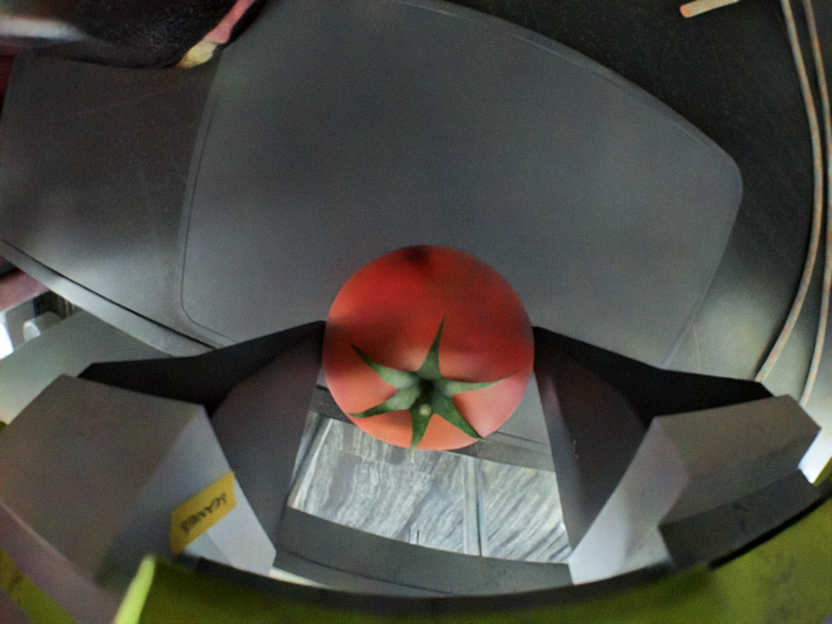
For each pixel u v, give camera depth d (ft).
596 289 0.375
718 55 0.251
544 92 0.303
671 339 0.388
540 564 0.704
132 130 0.343
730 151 0.299
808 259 0.318
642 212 0.338
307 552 0.587
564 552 4.646
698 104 0.286
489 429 0.287
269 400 0.198
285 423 0.222
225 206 0.370
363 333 0.254
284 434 0.219
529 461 0.483
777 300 0.359
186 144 0.352
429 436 0.286
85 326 3.022
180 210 0.384
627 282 0.368
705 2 0.210
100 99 0.321
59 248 0.417
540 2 0.269
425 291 0.247
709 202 0.320
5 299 0.717
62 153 0.351
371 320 0.253
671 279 0.361
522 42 0.284
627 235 0.349
